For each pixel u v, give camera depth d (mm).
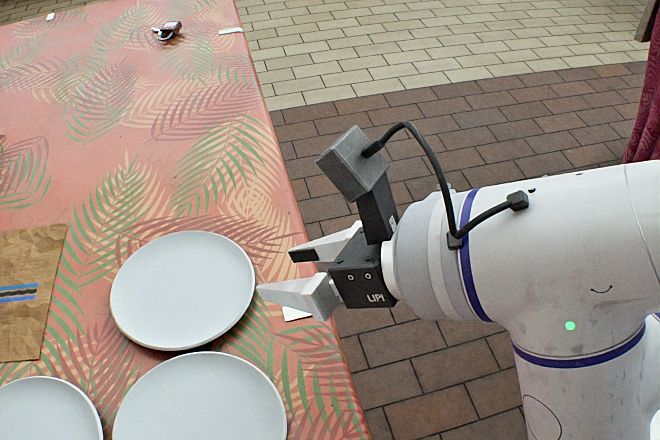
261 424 476
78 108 874
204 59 973
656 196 270
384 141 372
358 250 423
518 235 316
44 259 631
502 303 331
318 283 417
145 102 876
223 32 1047
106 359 533
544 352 324
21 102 900
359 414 492
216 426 475
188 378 510
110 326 563
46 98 904
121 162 764
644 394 321
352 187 375
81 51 1028
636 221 272
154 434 468
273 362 531
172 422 477
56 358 532
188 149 780
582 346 307
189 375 512
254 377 506
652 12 1598
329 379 517
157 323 557
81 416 476
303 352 539
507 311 336
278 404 482
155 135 808
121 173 746
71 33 1095
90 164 763
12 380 511
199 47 1008
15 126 846
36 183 737
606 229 283
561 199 308
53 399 489
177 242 635
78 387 509
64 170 755
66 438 461
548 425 340
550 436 341
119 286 586
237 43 1013
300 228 664
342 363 531
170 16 1122
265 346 545
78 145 798
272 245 643
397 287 394
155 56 991
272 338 552
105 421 483
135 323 555
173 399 494
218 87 900
